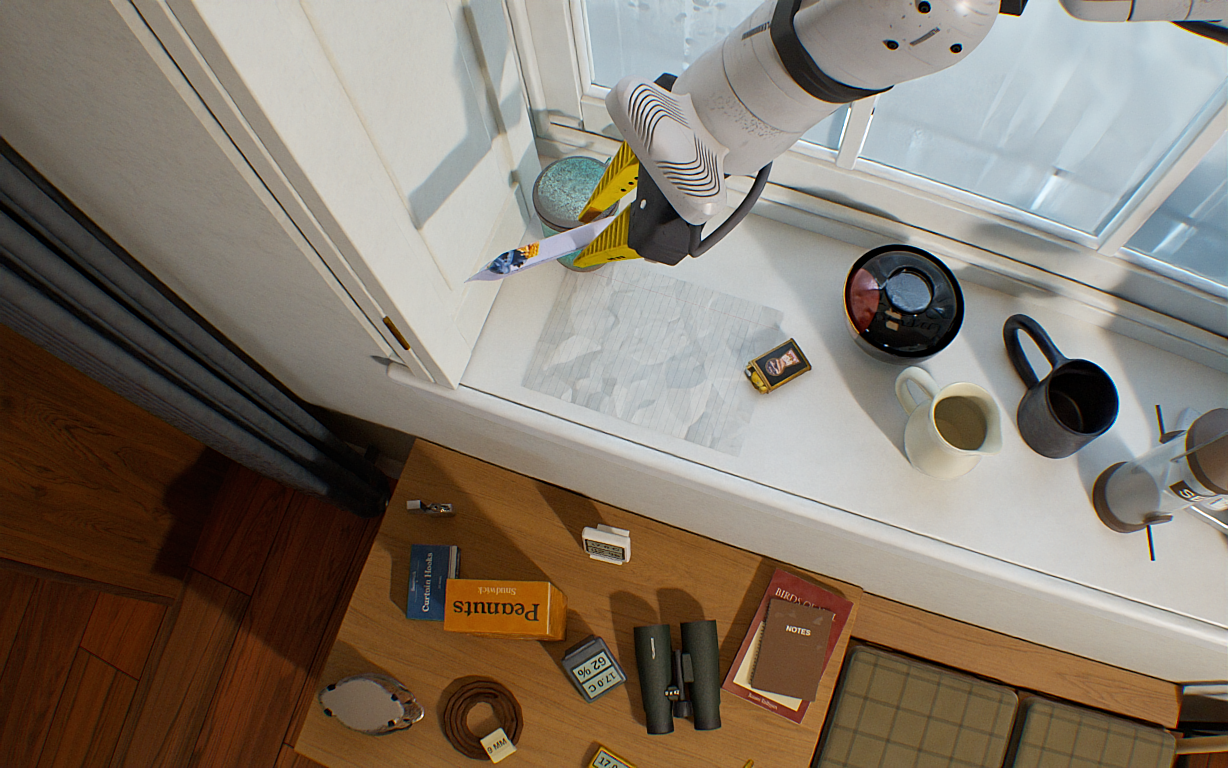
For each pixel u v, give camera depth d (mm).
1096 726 1141
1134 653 1070
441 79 639
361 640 1219
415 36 576
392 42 550
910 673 1182
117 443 1439
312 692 1685
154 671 1698
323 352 1008
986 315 911
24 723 1652
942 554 829
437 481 1297
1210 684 1119
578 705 1184
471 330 883
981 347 899
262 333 1035
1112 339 899
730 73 442
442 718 1181
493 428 1066
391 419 1270
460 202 756
